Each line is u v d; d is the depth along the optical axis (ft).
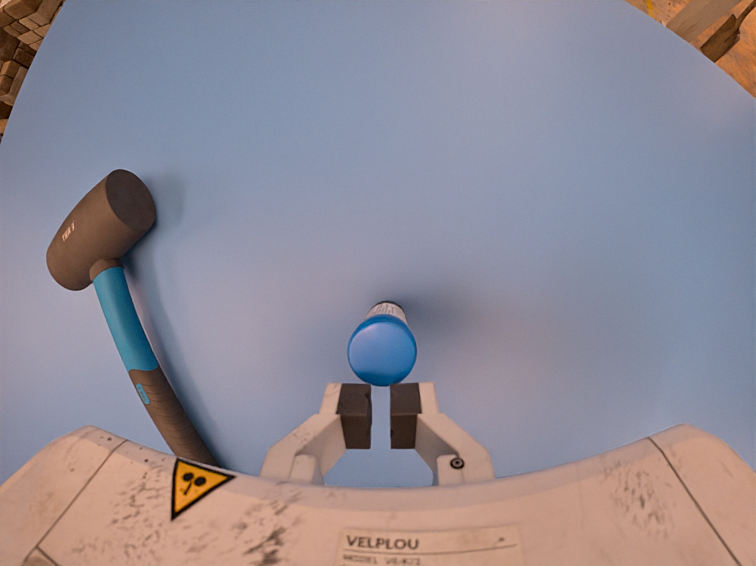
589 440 0.635
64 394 0.761
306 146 0.658
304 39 0.647
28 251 0.757
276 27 0.651
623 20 0.561
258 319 0.679
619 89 0.587
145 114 0.688
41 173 0.741
